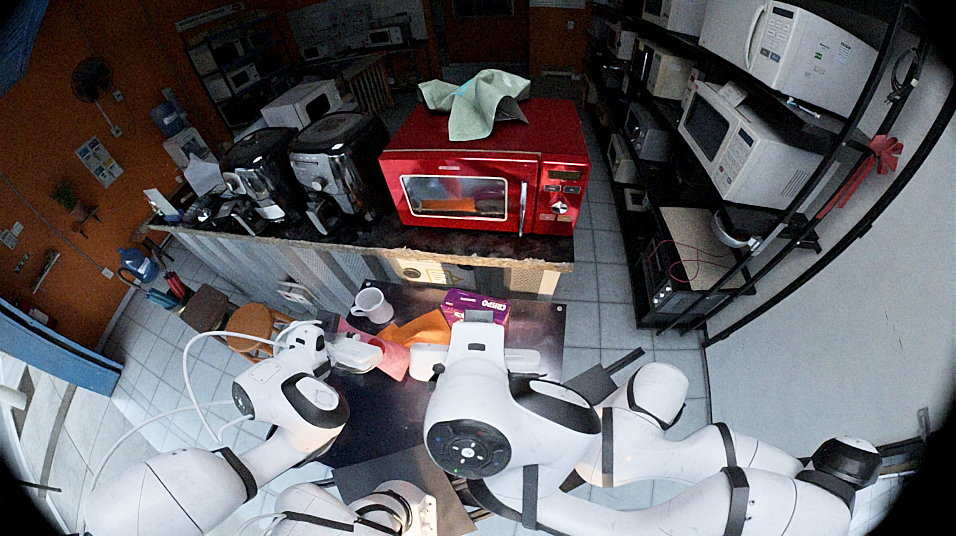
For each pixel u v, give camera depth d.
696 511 0.138
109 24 1.115
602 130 2.899
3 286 0.648
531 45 3.535
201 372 1.511
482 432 0.203
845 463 0.092
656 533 0.145
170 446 1.108
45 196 1.056
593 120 3.062
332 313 0.533
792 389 0.657
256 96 2.963
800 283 0.762
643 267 1.580
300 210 0.952
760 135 0.623
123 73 1.515
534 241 0.836
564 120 0.753
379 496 0.448
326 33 3.655
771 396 0.755
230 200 1.147
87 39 0.979
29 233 0.924
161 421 1.221
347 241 0.900
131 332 1.716
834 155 0.426
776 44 0.444
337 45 3.745
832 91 0.427
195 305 1.384
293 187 0.887
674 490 0.897
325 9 3.309
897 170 0.324
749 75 0.647
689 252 1.232
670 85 1.346
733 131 0.737
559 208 0.708
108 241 1.750
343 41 3.770
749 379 0.929
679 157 1.646
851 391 0.388
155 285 2.078
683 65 1.224
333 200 0.817
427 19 3.413
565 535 0.186
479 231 0.880
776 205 0.768
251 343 1.218
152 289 1.321
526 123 0.751
